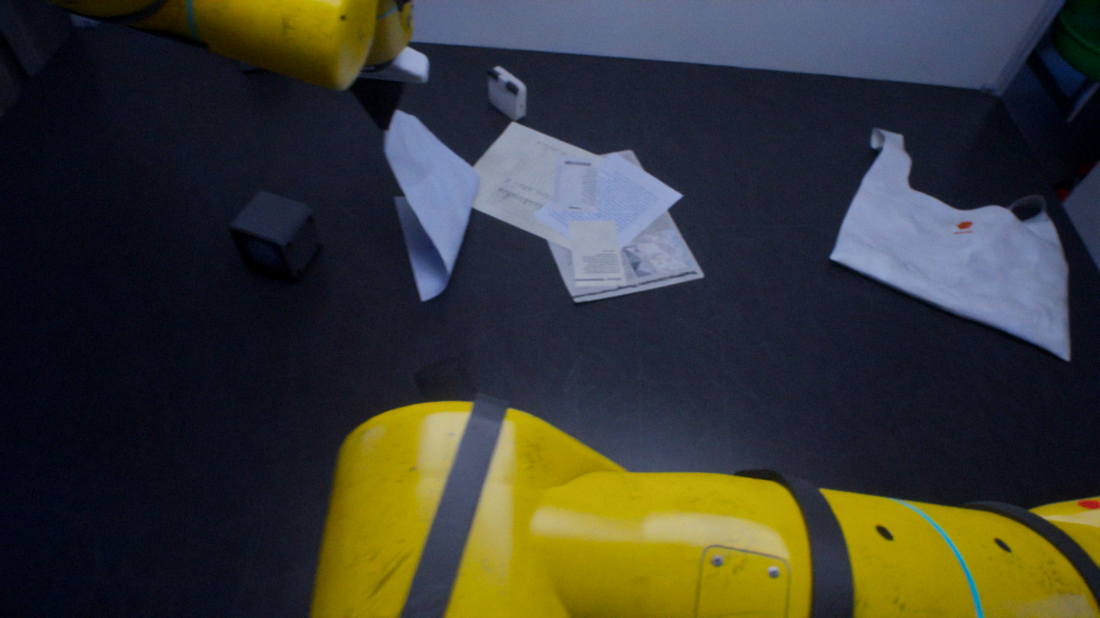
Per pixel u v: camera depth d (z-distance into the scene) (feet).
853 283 3.440
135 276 3.200
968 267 3.475
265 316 3.108
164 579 2.400
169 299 3.132
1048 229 3.753
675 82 4.382
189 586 2.392
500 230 3.514
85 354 2.930
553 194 3.685
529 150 3.896
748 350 3.154
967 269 3.469
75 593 2.349
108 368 2.896
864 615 0.773
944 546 0.890
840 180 3.908
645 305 3.277
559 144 3.935
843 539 0.810
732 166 3.922
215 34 1.724
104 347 2.957
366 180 3.676
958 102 4.457
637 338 3.158
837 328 3.262
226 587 2.399
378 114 2.817
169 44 4.327
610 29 4.354
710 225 3.625
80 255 3.255
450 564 0.692
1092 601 0.933
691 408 2.953
